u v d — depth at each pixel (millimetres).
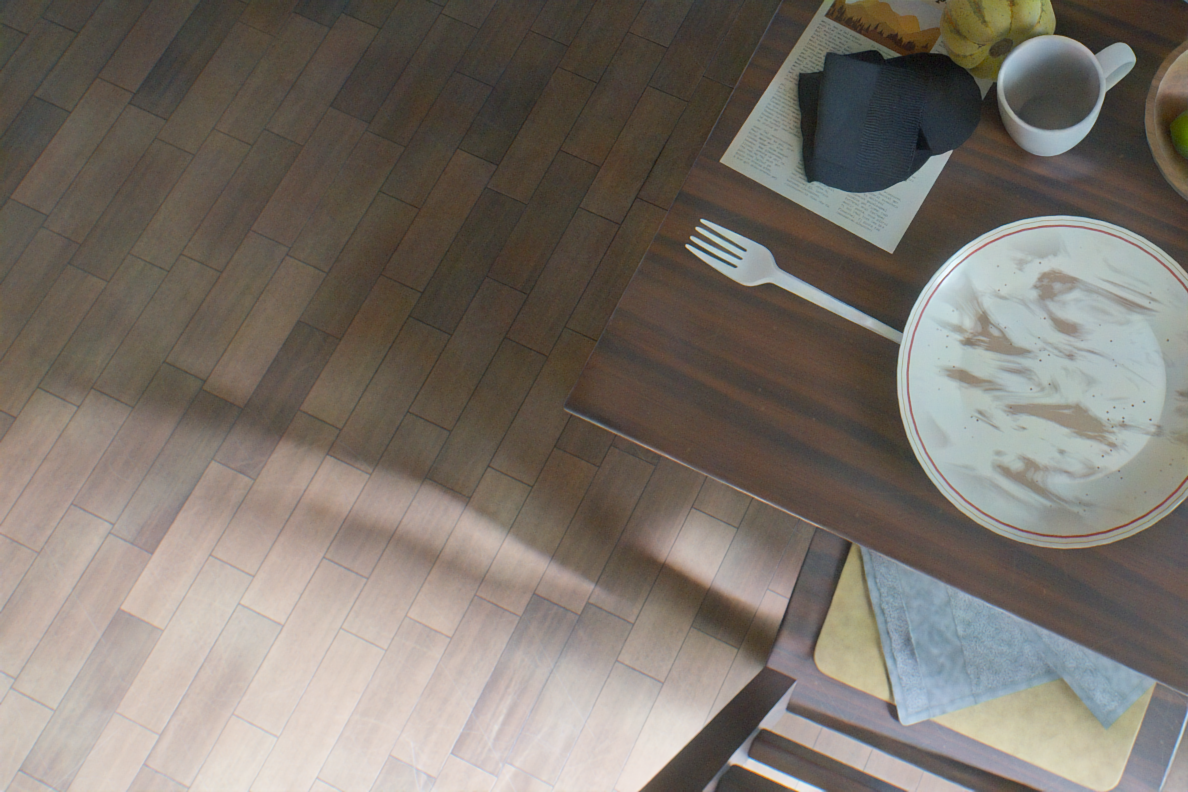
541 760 1590
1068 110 1067
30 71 1900
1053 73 1045
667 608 1650
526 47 1914
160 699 1613
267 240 1814
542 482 1702
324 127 1871
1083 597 946
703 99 1886
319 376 1749
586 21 1928
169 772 1585
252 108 1881
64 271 1798
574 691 1617
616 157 1856
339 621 1644
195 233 1817
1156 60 1090
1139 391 991
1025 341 1004
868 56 1082
